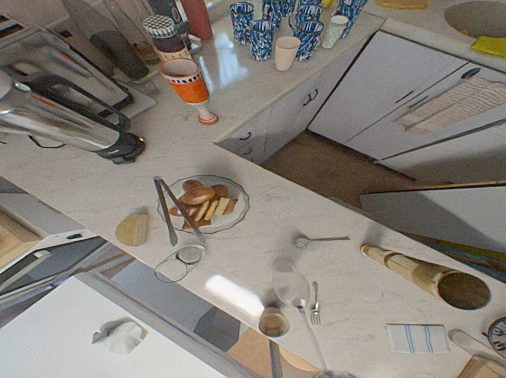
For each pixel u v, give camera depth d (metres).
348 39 0.477
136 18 0.392
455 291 0.207
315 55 0.464
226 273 0.332
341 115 0.984
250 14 0.402
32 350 0.464
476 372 0.282
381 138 1.006
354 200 1.259
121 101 0.387
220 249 0.343
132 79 0.443
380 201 1.054
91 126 0.274
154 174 0.383
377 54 0.609
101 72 0.323
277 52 0.397
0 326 1.073
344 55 0.549
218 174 0.382
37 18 0.305
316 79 0.560
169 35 0.330
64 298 0.494
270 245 0.344
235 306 0.318
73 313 0.485
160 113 0.421
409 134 0.879
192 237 0.349
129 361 0.457
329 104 0.948
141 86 0.441
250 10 0.414
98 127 0.286
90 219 0.359
